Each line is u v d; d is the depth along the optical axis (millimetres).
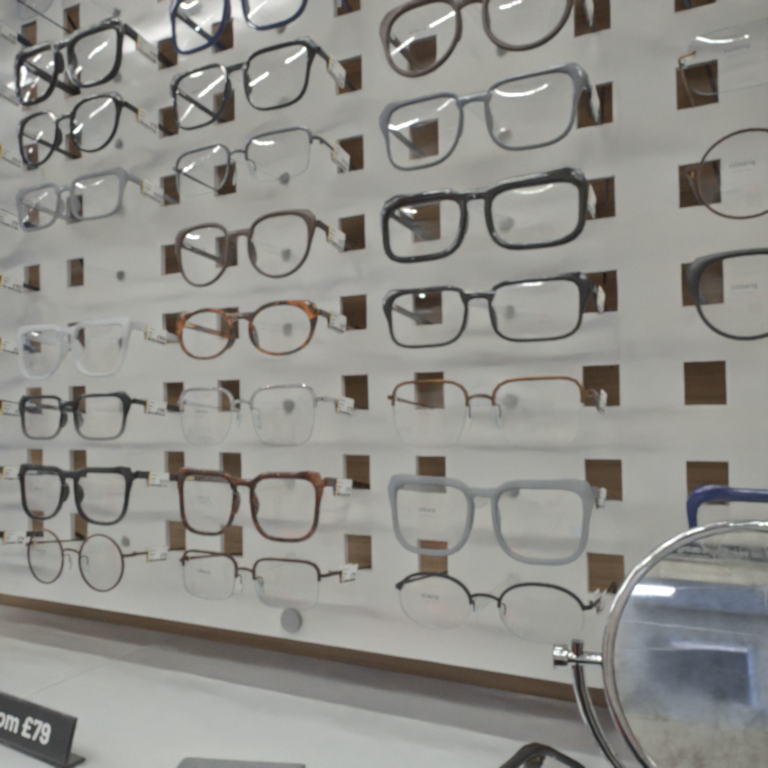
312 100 585
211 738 553
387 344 554
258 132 610
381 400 556
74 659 732
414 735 551
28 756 529
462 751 525
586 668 485
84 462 876
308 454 586
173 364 653
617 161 477
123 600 680
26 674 694
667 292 463
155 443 662
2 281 703
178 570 649
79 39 623
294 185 593
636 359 471
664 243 463
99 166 696
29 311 742
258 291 610
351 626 568
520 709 593
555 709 592
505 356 511
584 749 524
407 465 546
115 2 687
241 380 618
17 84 661
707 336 452
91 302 701
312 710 599
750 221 441
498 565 513
